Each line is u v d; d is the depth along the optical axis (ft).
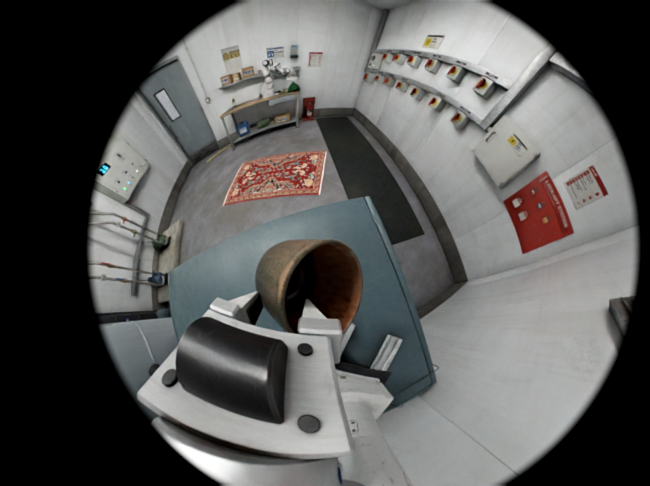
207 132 2.506
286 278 0.222
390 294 1.099
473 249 3.995
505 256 2.718
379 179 5.790
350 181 5.391
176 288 0.446
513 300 1.435
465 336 1.664
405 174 6.146
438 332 2.369
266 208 4.278
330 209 1.198
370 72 3.624
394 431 0.426
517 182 1.702
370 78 3.789
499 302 1.795
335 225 1.165
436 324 2.779
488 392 0.377
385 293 1.093
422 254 5.163
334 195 5.043
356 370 0.743
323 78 3.743
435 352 1.734
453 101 1.893
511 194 2.040
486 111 1.343
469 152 2.790
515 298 1.424
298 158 5.232
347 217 1.211
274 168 4.807
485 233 3.365
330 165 5.478
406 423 0.499
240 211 3.952
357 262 0.412
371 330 0.978
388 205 5.433
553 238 0.971
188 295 0.523
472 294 3.134
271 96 2.998
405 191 5.947
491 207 2.883
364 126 7.371
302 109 5.801
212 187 3.707
